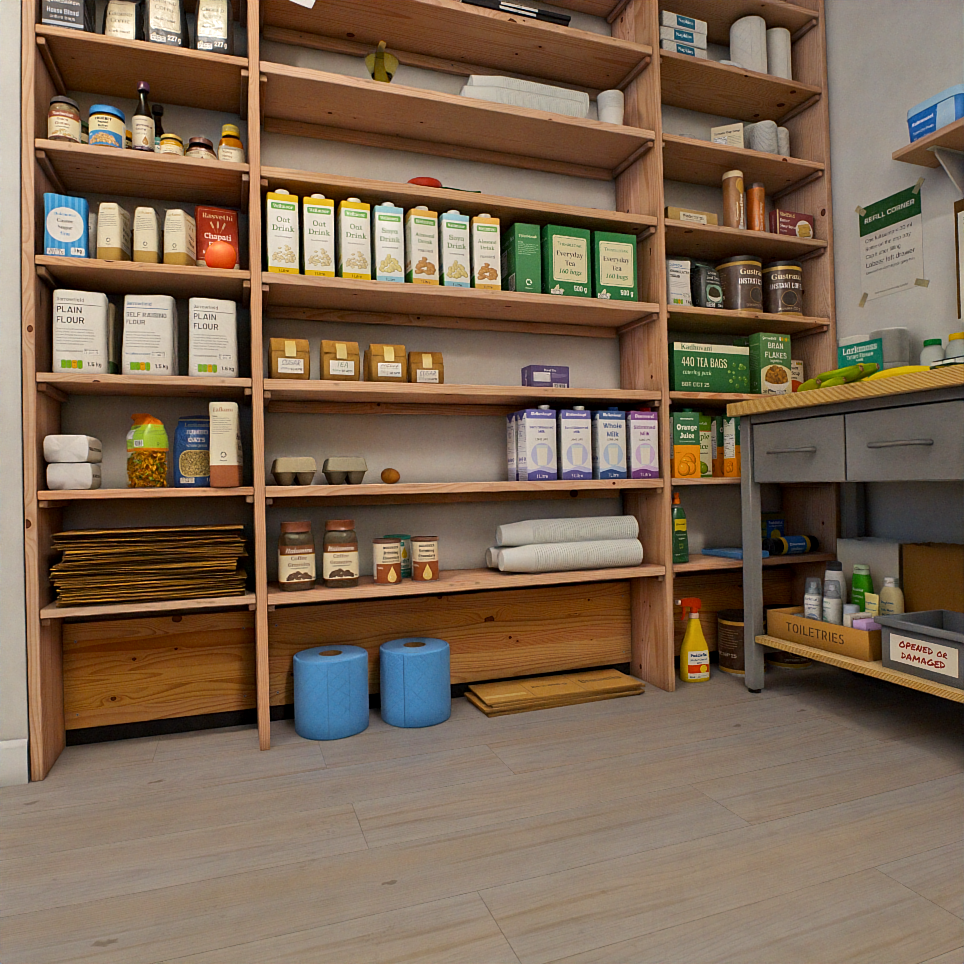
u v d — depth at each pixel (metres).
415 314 1.980
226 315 1.623
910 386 1.458
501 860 1.128
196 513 1.792
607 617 2.158
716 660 2.312
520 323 2.089
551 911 0.989
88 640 1.667
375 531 1.952
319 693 1.676
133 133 1.581
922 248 1.950
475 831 1.225
